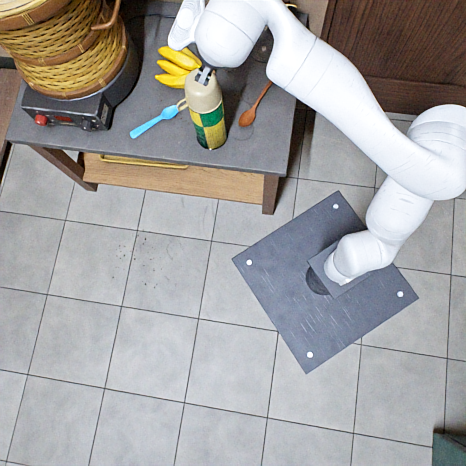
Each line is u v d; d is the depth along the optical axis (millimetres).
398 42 1270
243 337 1502
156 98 1153
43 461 1453
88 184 1576
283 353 1481
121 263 1591
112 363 1511
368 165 1614
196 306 1537
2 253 1629
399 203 665
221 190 1482
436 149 496
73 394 1496
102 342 1530
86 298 1569
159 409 1466
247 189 1477
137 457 1436
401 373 1442
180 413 1459
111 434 1458
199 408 1459
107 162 1523
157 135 1129
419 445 1392
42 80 1010
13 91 1703
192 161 1106
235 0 446
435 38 1230
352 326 1473
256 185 1478
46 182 1684
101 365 1512
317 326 1481
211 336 1510
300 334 1478
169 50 1121
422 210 665
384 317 1473
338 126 517
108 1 1234
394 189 662
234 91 1143
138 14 1217
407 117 1647
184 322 1527
